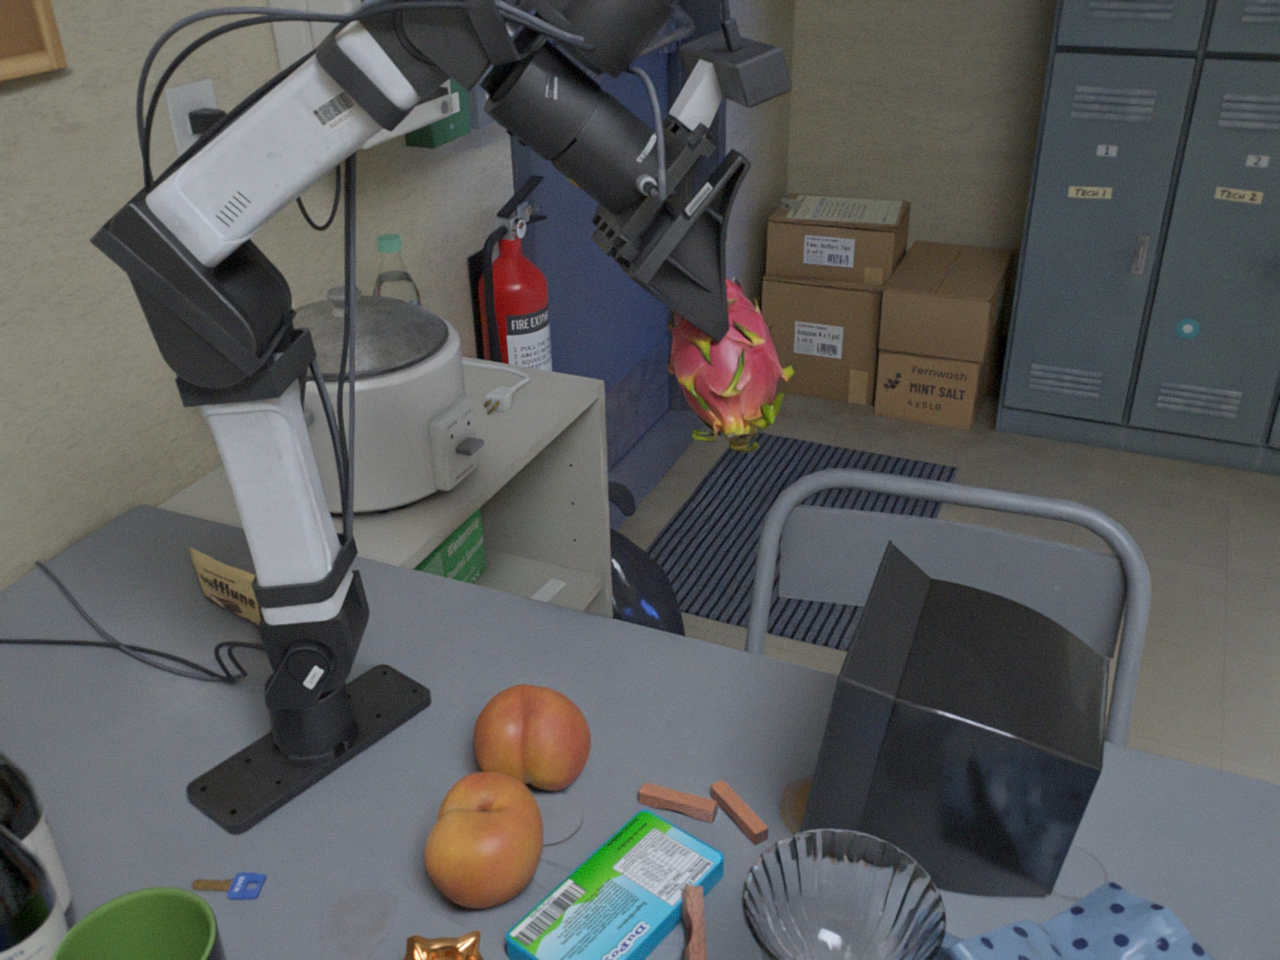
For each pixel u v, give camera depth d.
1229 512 2.714
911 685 0.802
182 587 1.206
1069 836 0.809
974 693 0.801
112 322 1.282
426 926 0.835
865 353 3.166
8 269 1.157
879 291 3.074
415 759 0.981
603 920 0.813
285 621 0.893
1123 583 1.228
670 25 2.668
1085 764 0.776
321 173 0.745
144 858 0.895
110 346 1.286
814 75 3.259
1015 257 3.261
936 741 0.793
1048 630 0.876
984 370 3.119
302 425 0.857
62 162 1.191
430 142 1.689
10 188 1.144
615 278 2.739
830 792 0.837
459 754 0.985
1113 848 0.886
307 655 0.898
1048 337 2.900
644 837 0.878
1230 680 2.202
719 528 2.686
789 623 2.364
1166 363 2.817
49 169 1.179
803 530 1.331
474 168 1.885
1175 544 2.602
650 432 3.104
